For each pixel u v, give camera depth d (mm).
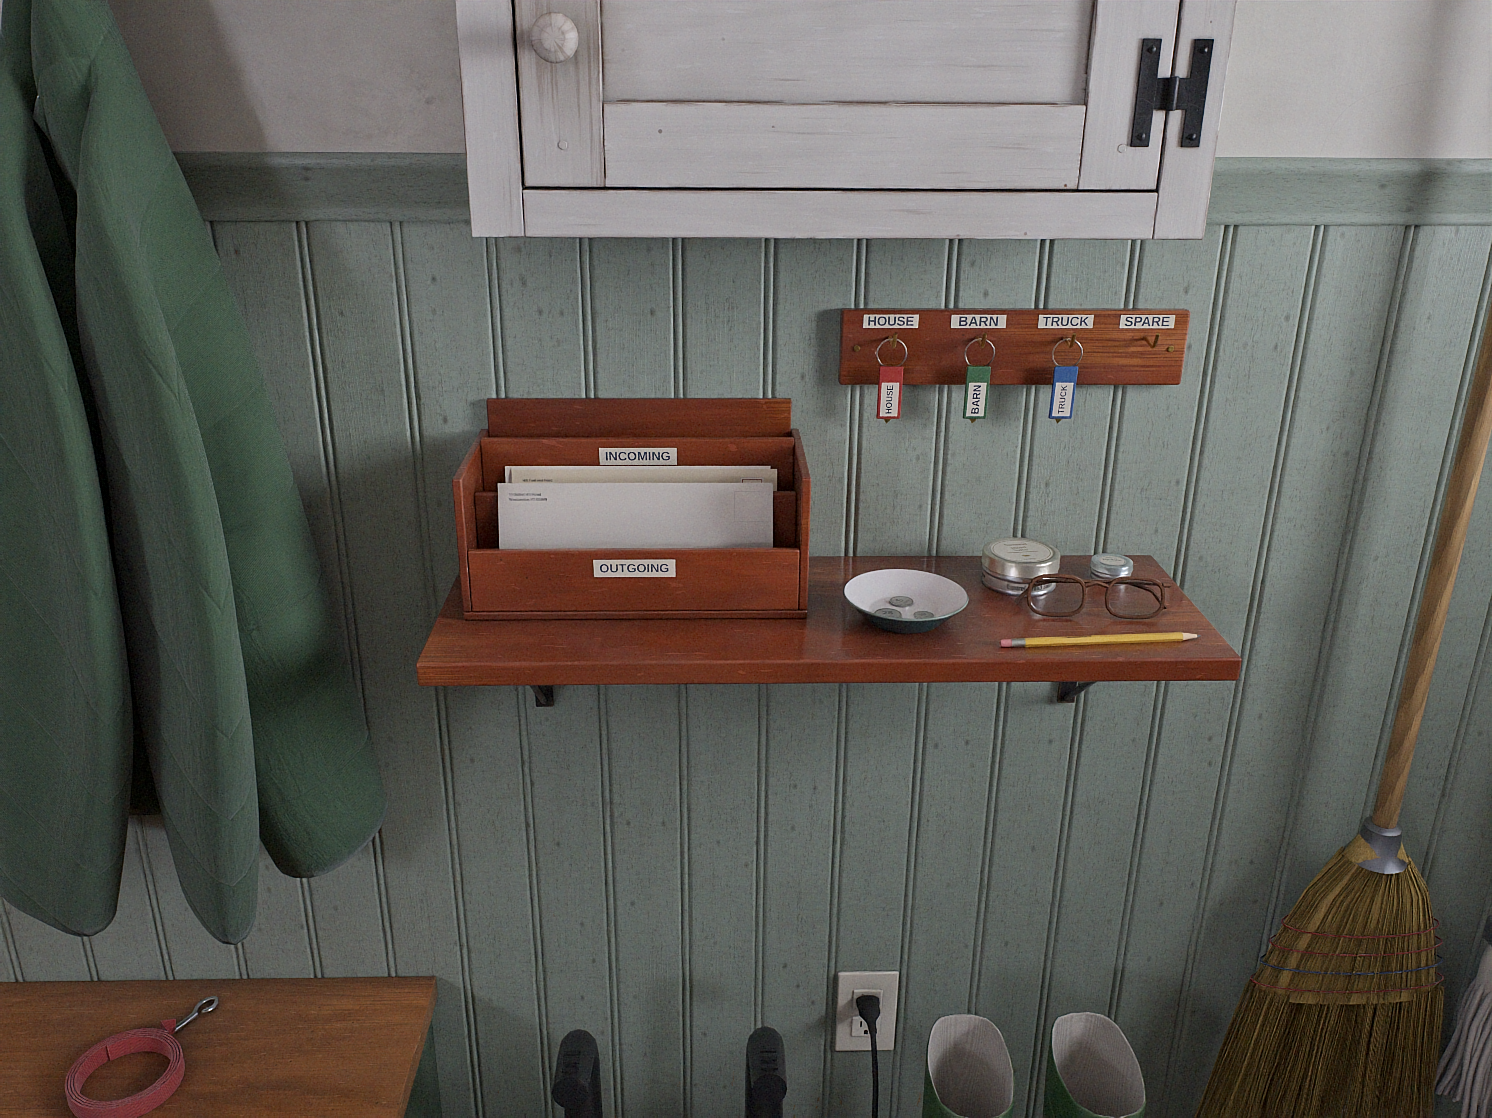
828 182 943
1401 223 1133
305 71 1064
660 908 1397
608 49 910
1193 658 1039
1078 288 1150
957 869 1389
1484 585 1276
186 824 1069
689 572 1083
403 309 1140
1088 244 1136
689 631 1079
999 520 1234
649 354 1162
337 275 1127
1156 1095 1522
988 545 1181
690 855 1373
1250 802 1367
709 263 1132
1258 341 1174
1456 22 1076
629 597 1090
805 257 1133
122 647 990
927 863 1385
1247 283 1153
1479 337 1181
